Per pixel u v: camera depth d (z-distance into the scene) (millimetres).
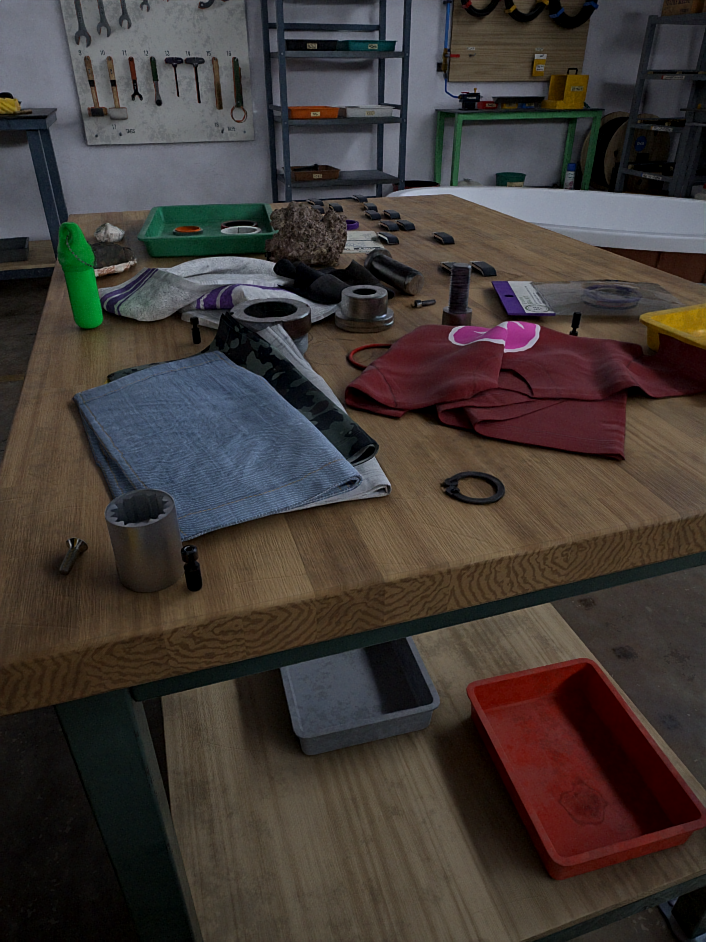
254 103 4134
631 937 958
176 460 421
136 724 382
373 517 390
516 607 440
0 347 2997
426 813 876
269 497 389
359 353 615
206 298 687
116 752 387
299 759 944
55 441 469
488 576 364
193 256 935
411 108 4435
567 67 4595
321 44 3707
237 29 3883
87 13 3634
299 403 498
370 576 344
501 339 567
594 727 986
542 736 972
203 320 673
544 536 374
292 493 392
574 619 1513
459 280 640
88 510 396
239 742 968
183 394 505
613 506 399
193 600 329
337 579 342
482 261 875
